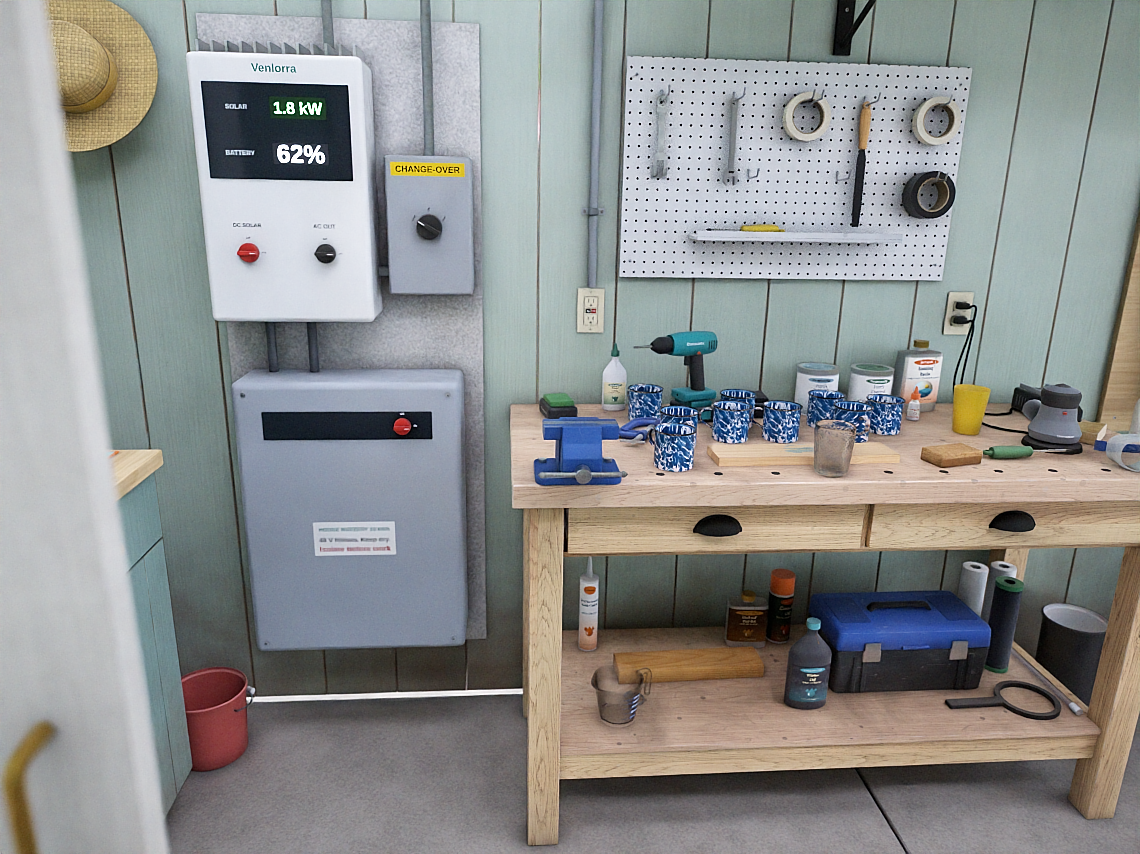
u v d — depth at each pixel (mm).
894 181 2052
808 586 2384
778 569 2250
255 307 1868
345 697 2380
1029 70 2025
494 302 2078
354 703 2353
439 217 1903
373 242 1897
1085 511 1740
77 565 518
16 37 433
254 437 1932
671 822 1932
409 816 1934
